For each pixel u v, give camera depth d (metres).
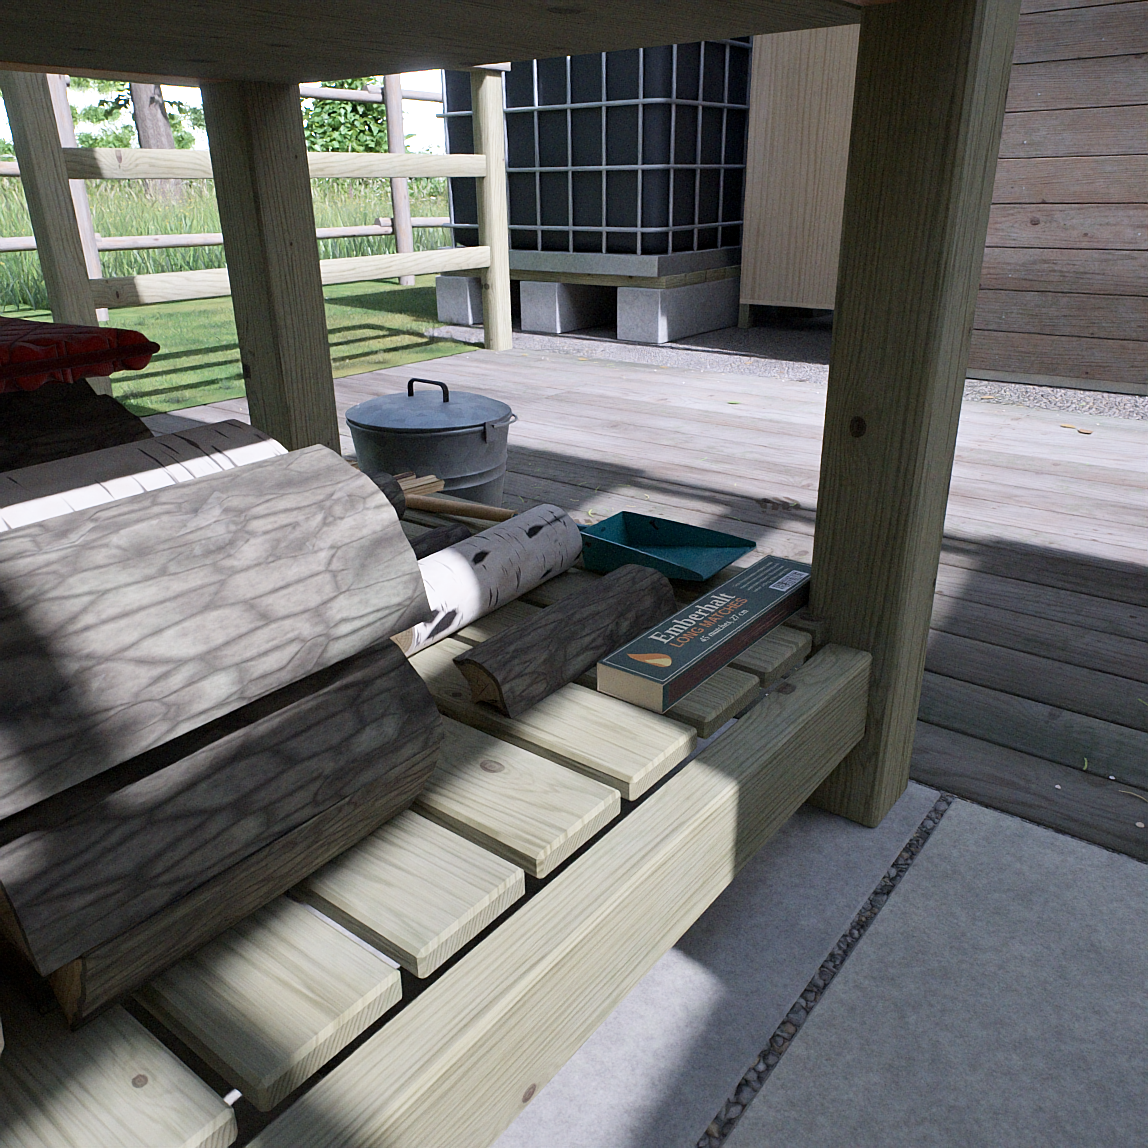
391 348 3.669
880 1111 0.652
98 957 0.424
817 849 0.905
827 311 4.412
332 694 0.531
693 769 0.698
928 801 0.972
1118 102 2.537
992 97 0.718
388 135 5.618
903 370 0.772
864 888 0.855
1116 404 2.618
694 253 3.775
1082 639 1.308
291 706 0.515
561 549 0.950
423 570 0.828
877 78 0.717
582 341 3.786
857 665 0.845
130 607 0.426
